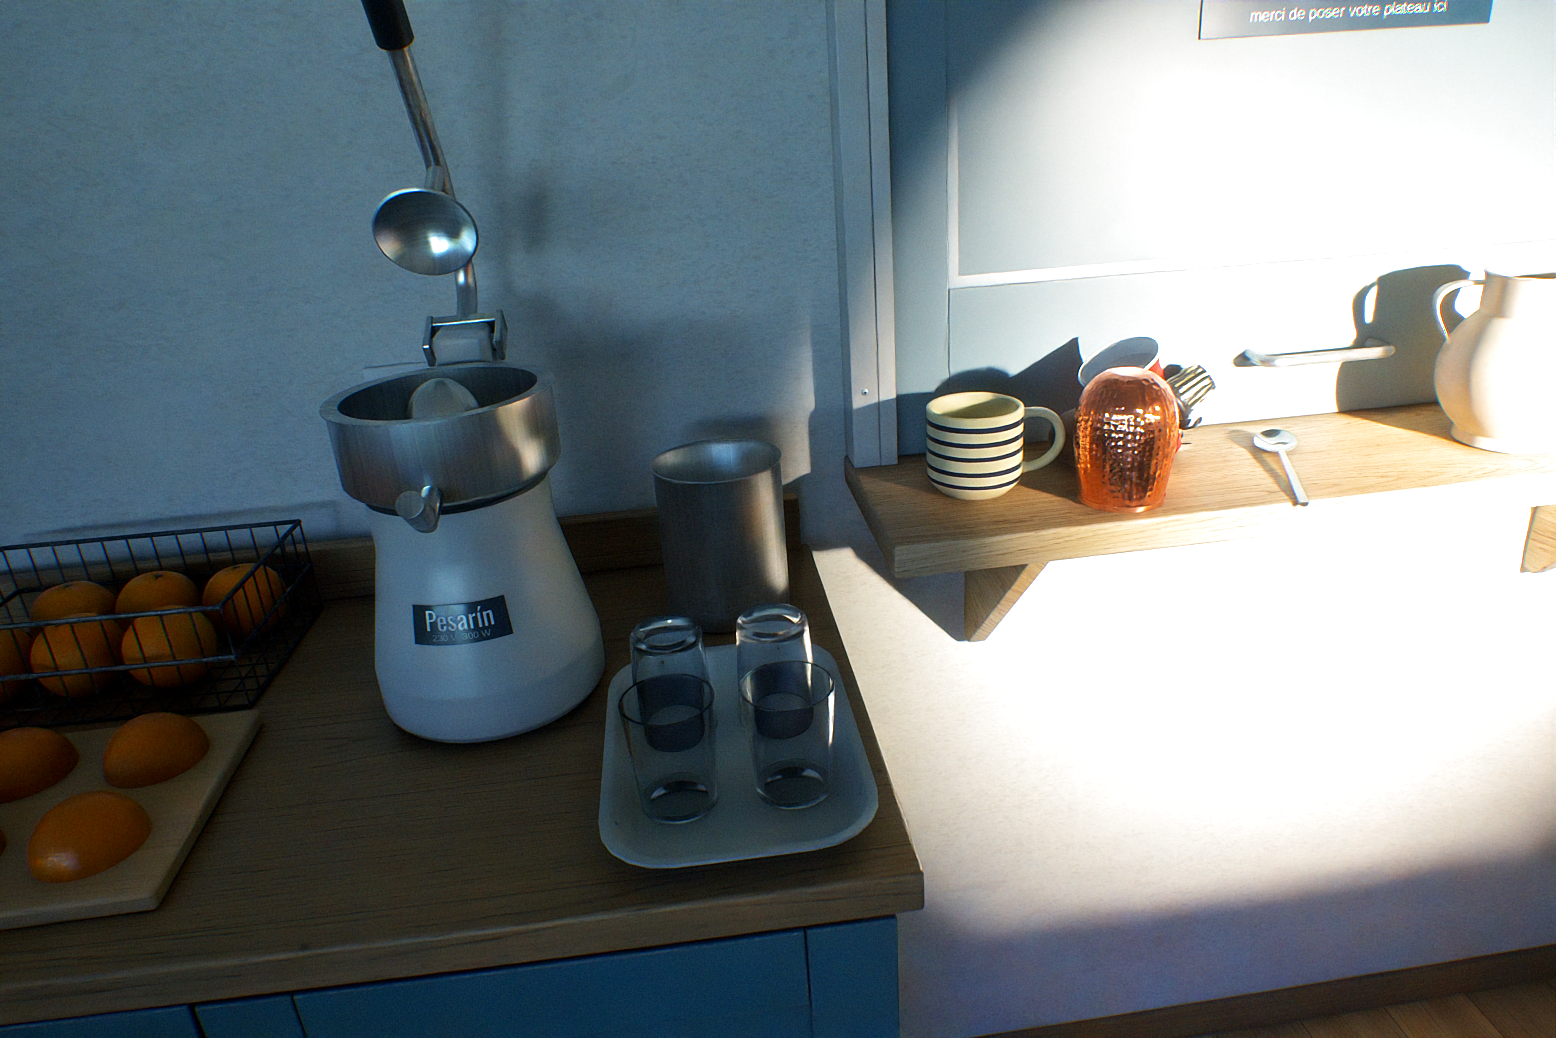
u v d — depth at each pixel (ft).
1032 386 3.457
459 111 3.035
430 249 2.606
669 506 2.936
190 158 3.002
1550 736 4.449
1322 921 4.730
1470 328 3.133
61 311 3.125
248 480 3.391
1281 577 3.972
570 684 2.623
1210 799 4.365
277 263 3.142
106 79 2.899
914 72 3.037
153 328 3.174
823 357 3.442
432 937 1.988
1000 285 3.314
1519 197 3.401
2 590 3.308
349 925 2.024
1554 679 4.326
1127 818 4.354
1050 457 3.147
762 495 2.920
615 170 3.146
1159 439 2.829
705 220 3.232
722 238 3.258
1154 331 3.429
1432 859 4.656
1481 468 3.050
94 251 3.070
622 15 2.983
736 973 2.120
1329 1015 4.937
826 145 3.184
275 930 2.023
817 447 3.562
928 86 3.056
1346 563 3.981
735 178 3.193
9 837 2.275
